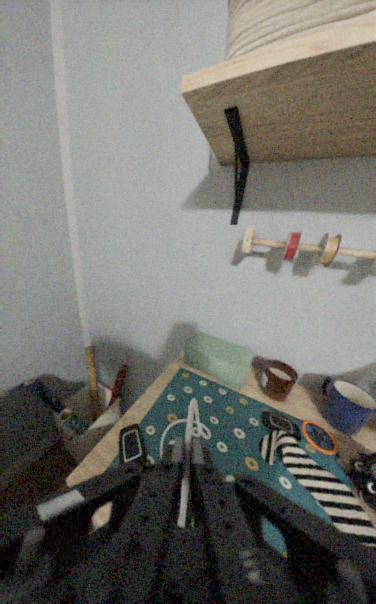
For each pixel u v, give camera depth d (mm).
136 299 731
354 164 329
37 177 607
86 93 566
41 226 661
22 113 523
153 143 506
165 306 665
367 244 354
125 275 722
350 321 405
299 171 372
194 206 503
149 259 637
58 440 977
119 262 717
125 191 603
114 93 519
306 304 439
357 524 230
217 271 526
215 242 504
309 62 174
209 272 540
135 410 355
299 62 176
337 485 271
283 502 61
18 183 566
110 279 776
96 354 1034
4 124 496
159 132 489
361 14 162
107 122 559
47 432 914
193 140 453
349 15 164
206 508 50
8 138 513
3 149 511
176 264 588
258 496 64
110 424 930
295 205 392
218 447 308
